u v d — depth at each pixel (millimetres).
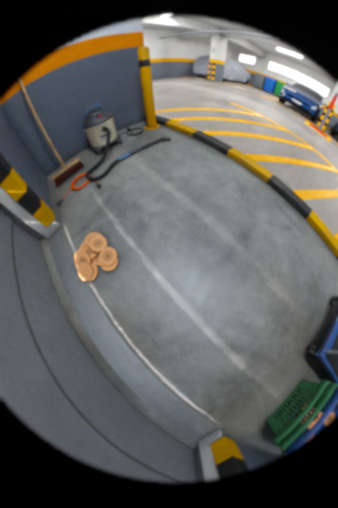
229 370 528
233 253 749
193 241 777
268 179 921
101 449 129
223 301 659
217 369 534
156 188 924
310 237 784
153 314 641
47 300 539
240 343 577
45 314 464
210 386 499
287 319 601
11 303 295
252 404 431
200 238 783
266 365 518
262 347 559
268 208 866
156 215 841
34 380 186
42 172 957
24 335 274
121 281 700
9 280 339
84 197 924
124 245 773
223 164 1029
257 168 943
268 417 368
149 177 968
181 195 897
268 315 620
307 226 818
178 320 631
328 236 722
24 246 565
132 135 1259
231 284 688
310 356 493
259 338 579
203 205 866
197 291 680
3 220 424
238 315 630
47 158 963
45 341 359
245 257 739
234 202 877
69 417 173
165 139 1162
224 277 702
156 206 866
